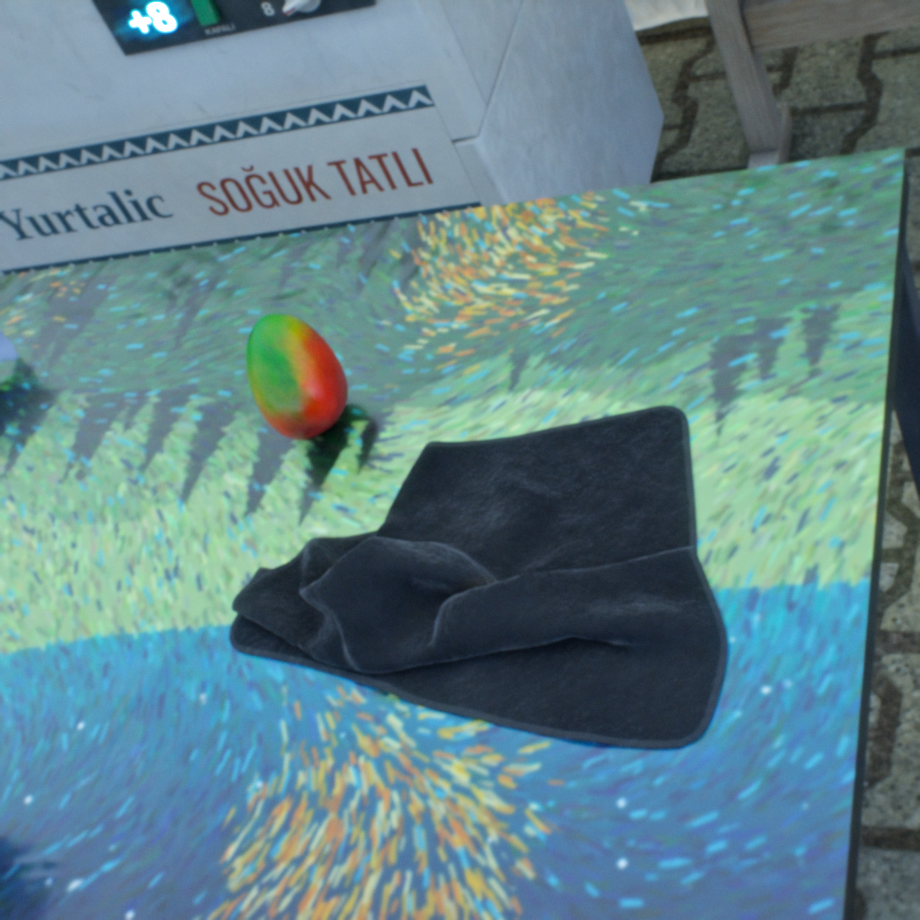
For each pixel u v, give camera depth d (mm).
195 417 1228
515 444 1081
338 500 1112
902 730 1676
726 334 1080
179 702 1043
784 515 963
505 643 959
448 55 1666
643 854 852
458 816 909
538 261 1200
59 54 1763
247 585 1066
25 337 1384
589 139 2043
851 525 941
